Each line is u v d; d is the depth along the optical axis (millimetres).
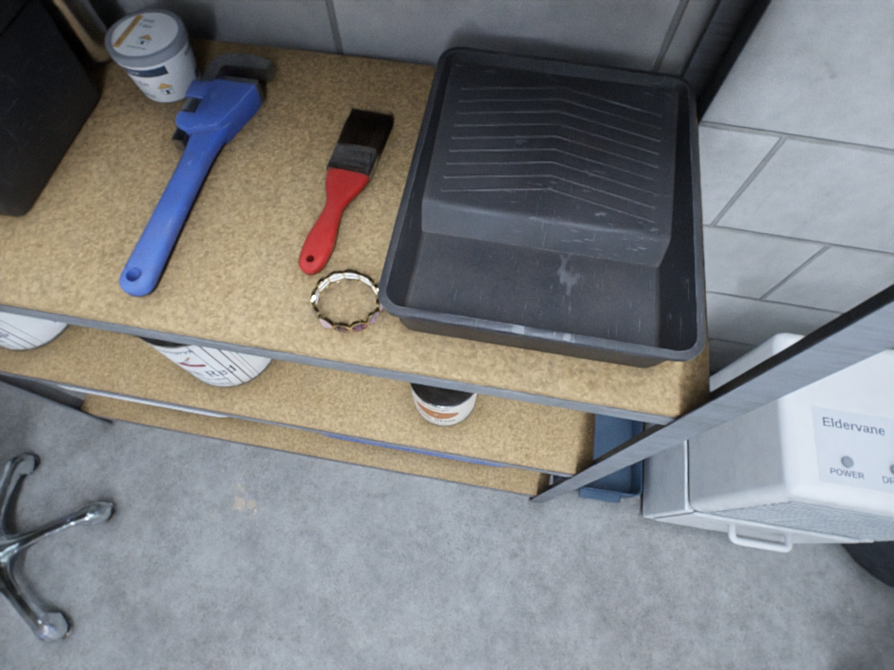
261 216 524
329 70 614
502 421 835
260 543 1187
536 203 496
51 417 1304
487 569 1170
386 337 470
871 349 269
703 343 400
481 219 500
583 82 534
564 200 497
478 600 1143
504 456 812
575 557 1182
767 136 648
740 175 717
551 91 531
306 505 1223
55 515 1206
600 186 500
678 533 1205
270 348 470
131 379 858
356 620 1125
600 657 1099
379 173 549
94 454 1267
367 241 513
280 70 613
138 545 1182
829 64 546
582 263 501
